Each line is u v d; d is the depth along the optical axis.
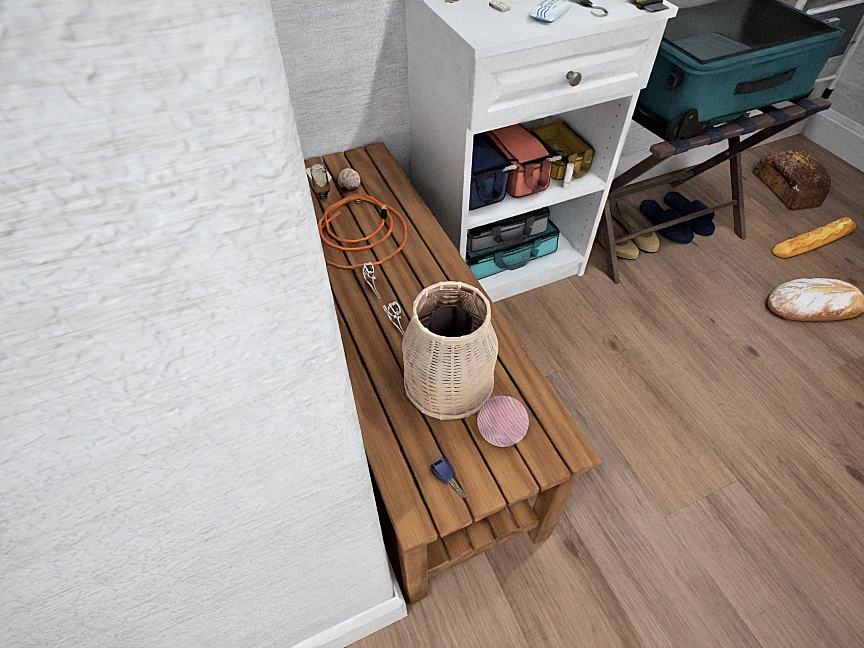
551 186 1.578
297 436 0.528
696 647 1.175
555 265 1.792
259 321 0.396
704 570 1.274
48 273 0.304
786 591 1.248
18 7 0.220
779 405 1.559
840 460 1.453
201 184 0.303
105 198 0.287
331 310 0.427
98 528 0.500
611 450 1.465
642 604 1.226
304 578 0.814
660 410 1.545
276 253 0.359
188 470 0.493
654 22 1.225
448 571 1.267
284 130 0.302
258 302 0.383
